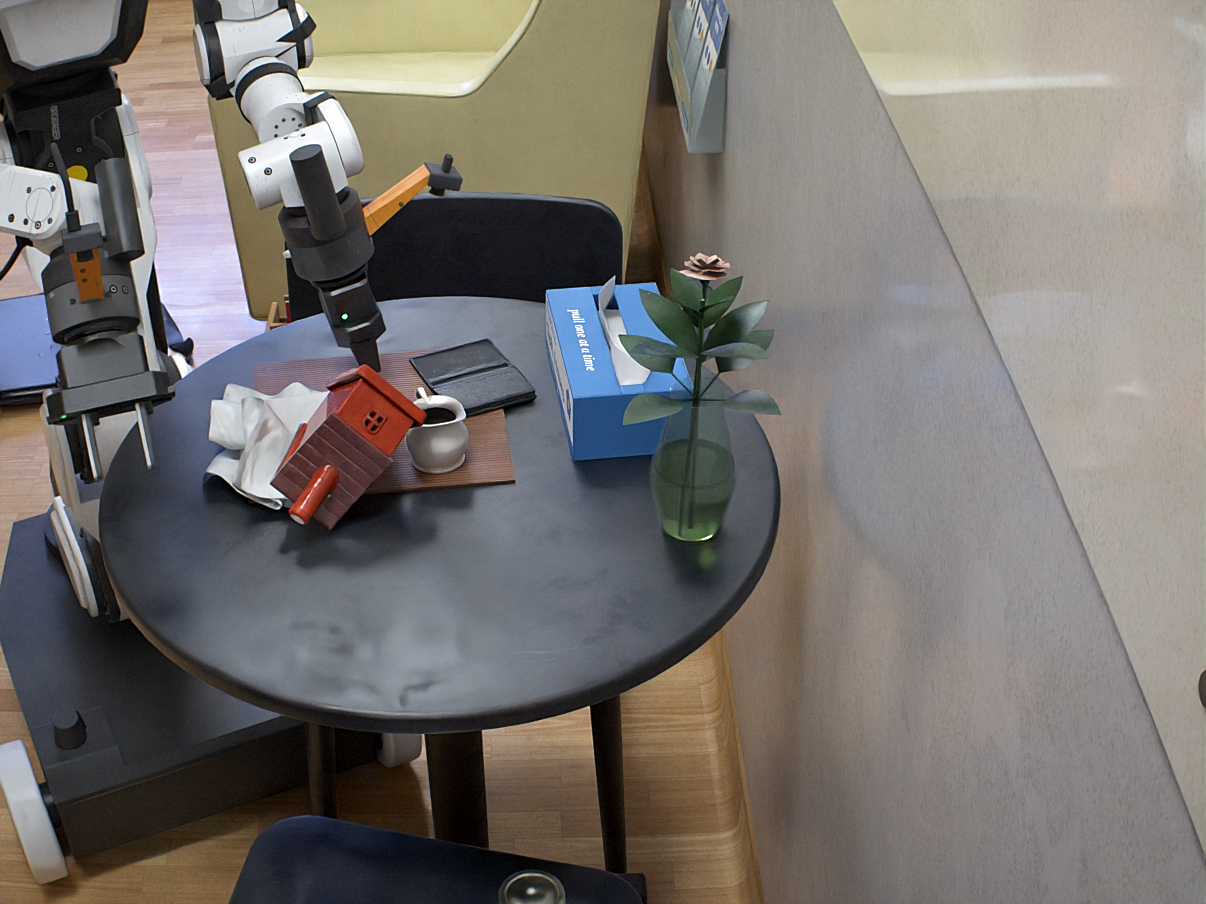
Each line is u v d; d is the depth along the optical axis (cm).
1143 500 71.2
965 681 105.2
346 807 225.2
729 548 157.3
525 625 148.1
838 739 150.2
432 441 163.0
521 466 167.3
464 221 208.3
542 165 285.4
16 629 227.9
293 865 160.9
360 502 162.1
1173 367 67.2
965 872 104.5
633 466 167.6
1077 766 82.3
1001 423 96.4
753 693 208.1
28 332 316.3
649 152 356.4
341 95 274.8
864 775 138.2
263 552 155.6
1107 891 77.0
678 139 290.5
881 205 127.5
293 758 216.5
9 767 201.9
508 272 211.8
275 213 287.7
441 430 162.9
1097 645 79.5
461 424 165.3
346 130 162.3
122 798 205.2
